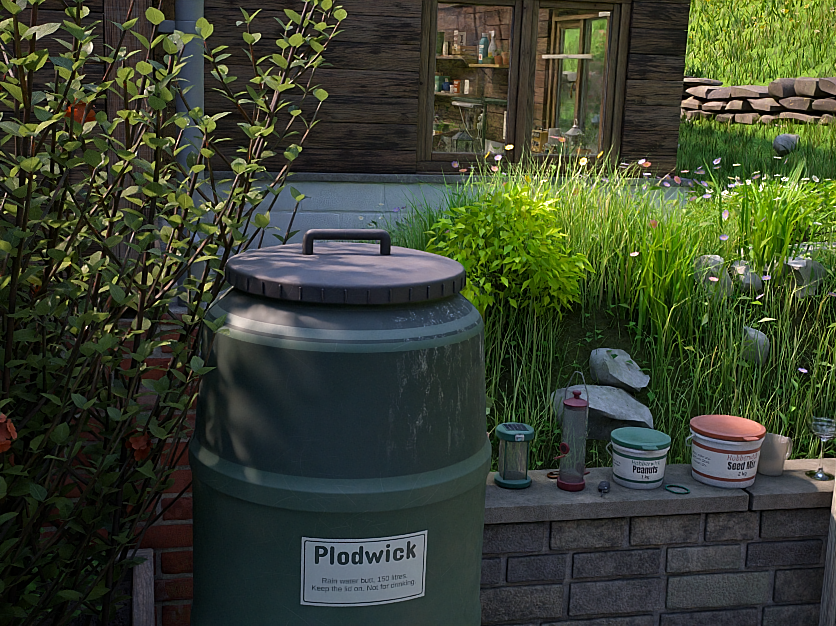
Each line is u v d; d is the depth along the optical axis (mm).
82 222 1875
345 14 2205
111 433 1970
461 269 1904
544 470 3236
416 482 1781
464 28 10565
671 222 3626
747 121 8376
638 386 3513
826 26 9188
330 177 6203
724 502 3104
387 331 1749
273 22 6042
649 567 3119
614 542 3077
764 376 3577
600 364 3512
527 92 6455
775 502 3140
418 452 1781
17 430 1771
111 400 1914
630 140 6619
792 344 3757
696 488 3144
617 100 6582
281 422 1750
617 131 6621
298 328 1743
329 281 1748
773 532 3183
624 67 6550
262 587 1807
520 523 3006
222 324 1701
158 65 1834
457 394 1824
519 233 3387
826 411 3639
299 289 1746
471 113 10235
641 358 3610
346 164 6283
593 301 3618
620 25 6497
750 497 3139
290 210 6211
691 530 3124
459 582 1897
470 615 1957
